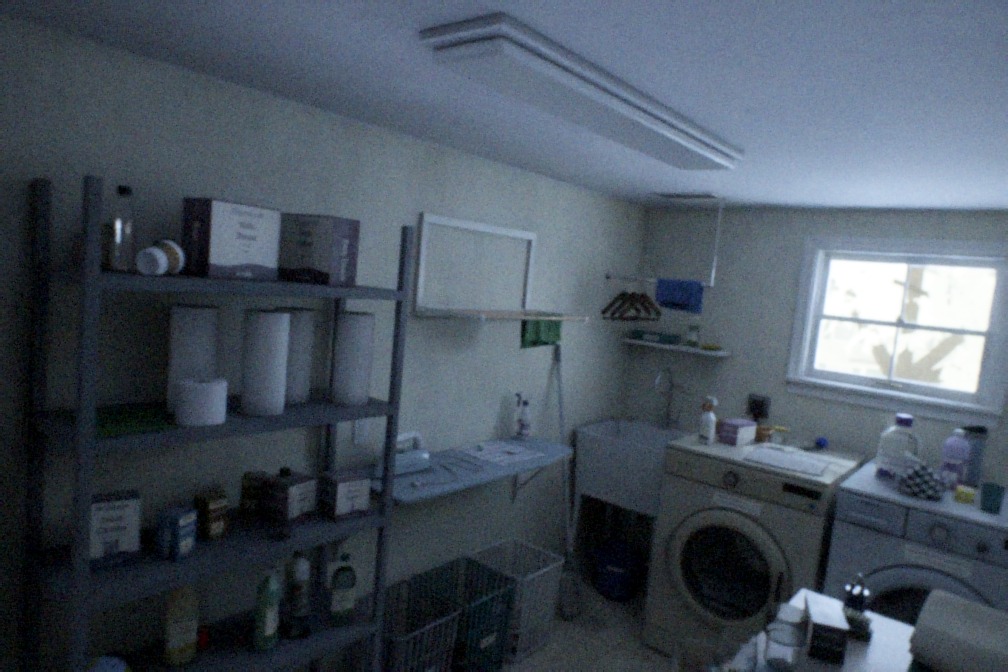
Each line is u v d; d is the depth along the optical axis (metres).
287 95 1.990
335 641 2.031
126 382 1.794
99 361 1.735
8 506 1.622
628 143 1.913
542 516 3.473
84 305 1.376
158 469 1.892
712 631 2.881
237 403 1.910
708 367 3.672
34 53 1.539
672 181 2.891
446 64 1.336
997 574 2.247
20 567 1.660
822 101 1.547
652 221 3.870
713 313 3.649
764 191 2.923
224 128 1.905
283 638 2.020
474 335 2.863
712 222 3.644
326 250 1.926
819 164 2.248
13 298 1.573
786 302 3.405
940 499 2.471
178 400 1.631
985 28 1.077
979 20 1.051
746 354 3.539
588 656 2.976
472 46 1.272
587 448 3.496
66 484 1.715
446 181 2.610
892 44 1.178
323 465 2.317
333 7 1.255
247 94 1.943
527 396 3.083
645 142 1.879
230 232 1.715
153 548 1.745
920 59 1.235
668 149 1.943
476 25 1.238
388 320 2.478
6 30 1.494
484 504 3.079
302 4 1.255
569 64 1.371
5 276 1.555
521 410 3.090
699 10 1.113
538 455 2.856
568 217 3.285
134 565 1.644
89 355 1.395
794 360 3.374
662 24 1.187
